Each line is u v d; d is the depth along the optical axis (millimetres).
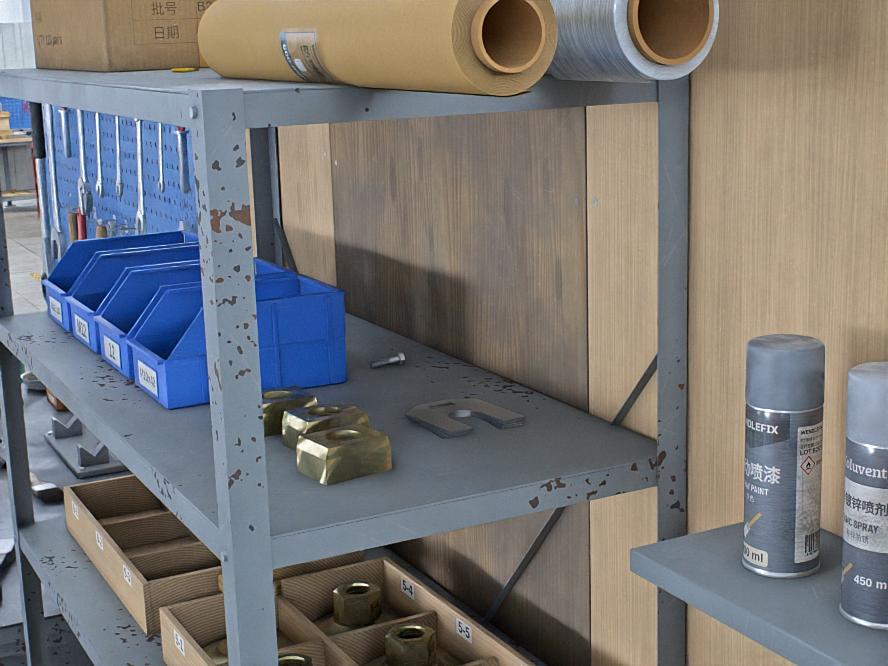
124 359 1838
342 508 1321
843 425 1246
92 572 2134
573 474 1400
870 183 1179
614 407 1575
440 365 1861
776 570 1176
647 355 1504
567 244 1620
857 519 1068
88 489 2321
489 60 987
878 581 1065
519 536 1816
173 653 1777
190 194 2840
